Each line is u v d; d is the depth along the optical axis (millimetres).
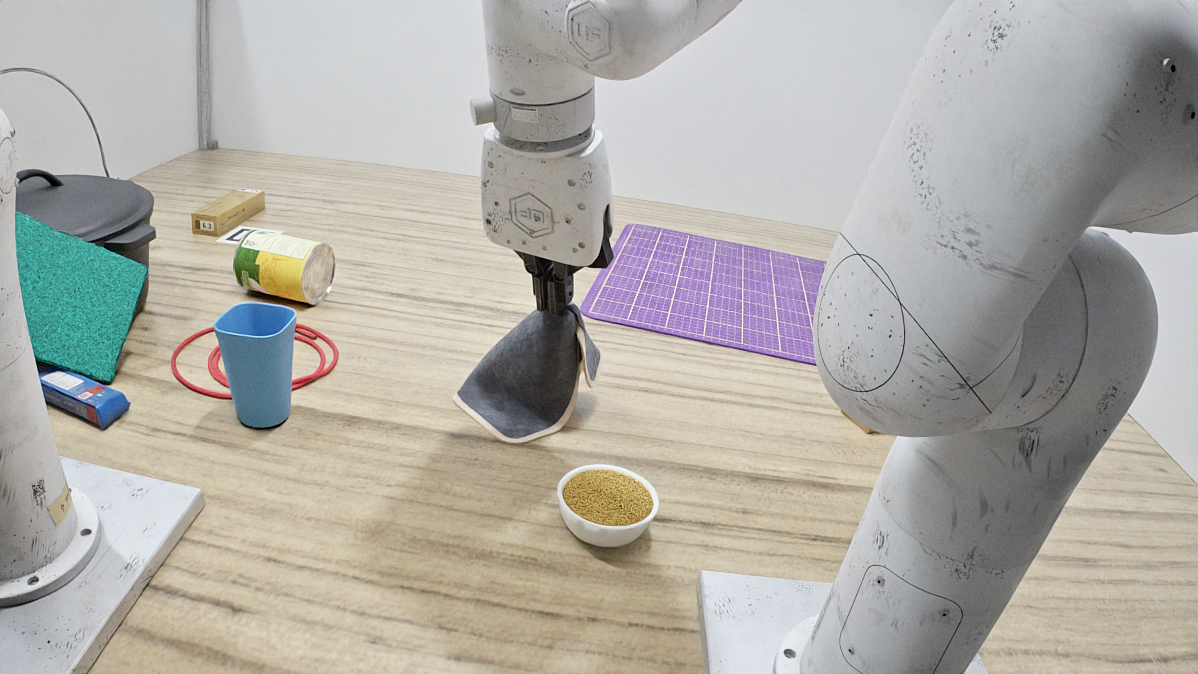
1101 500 697
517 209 555
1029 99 193
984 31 206
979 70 209
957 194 222
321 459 600
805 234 1447
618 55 392
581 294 1000
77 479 493
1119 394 284
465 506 576
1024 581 569
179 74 1323
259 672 402
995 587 328
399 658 433
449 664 436
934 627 343
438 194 1341
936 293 236
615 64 398
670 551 561
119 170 1189
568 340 654
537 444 668
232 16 1352
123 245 662
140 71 1188
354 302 881
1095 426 292
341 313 849
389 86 1413
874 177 266
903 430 270
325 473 584
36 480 385
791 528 605
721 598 498
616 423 719
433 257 1050
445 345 814
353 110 1437
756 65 1364
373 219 1168
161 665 388
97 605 397
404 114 1438
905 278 247
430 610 473
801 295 1113
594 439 688
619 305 976
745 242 1331
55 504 405
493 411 703
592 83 492
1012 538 313
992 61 203
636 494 569
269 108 1439
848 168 1444
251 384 594
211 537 495
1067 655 491
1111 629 518
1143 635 512
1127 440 831
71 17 960
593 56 399
